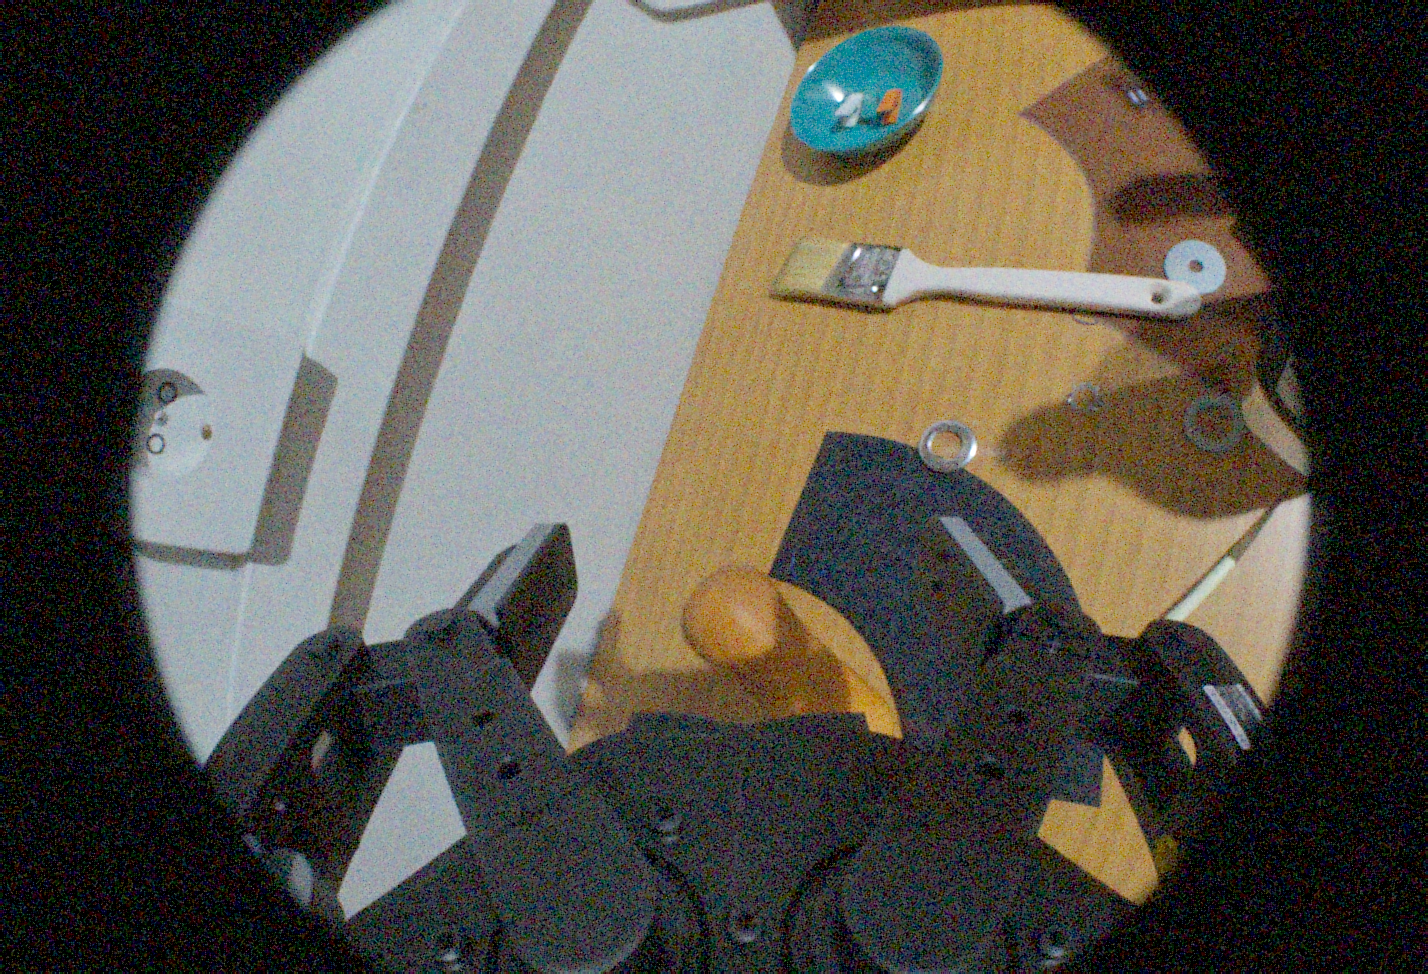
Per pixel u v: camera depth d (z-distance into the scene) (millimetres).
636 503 400
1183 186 226
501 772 52
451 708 59
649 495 392
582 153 285
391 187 194
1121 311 235
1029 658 70
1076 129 262
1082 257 254
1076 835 211
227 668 190
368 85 191
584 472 351
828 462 315
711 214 381
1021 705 56
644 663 366
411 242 207
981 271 272
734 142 379
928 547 117
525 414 304
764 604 275
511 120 247
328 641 76
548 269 290
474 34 197
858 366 316
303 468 197
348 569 244
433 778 312
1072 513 240
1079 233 256
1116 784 207
